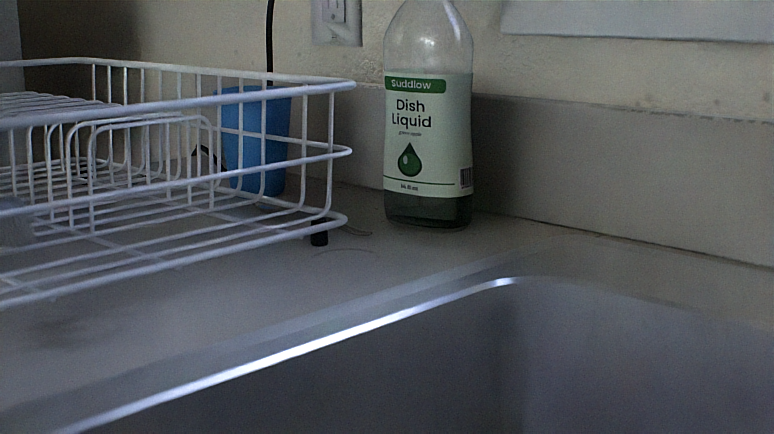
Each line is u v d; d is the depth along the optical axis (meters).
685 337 0.574
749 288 0.603
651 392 0.595
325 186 0.940
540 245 0.703
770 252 0.649
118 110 0.549
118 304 0.595
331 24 0.958
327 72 0.983
